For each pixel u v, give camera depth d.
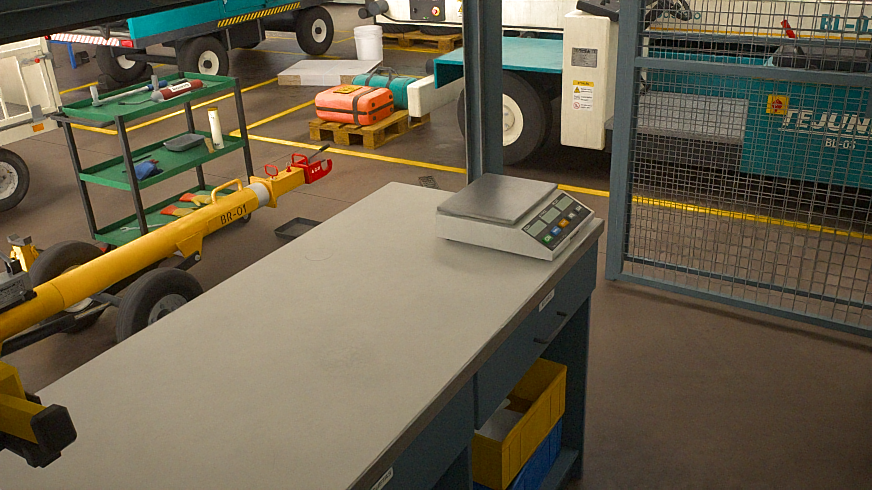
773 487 2.452
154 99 3.898
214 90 4.084
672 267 3.612
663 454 2.612
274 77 7.918
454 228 2.014
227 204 3.740
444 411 1.498
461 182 4.990
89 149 6.002
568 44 4.598
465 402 1.575
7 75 5.136
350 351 1.598
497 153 2.304
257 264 1.983
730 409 2.809
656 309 3.461
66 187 5.252
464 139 5.790
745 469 2.530
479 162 2.289
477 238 1.988
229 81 4.163
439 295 1.793
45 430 0.811
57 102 4.958
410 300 1.778
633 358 3.126
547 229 1.962
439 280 1.859
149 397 1.487
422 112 5.384
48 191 5.198
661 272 3.770
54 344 3.431
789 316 3.254
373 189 4.951
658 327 3.326
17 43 4.937
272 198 3.969
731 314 3.393
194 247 3.563
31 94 5.078
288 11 8.074
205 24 7.161
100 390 1.515
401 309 1.743
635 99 3.388
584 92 4.664
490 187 2.126
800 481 2.470
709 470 2.533
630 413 2.815
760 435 2.675
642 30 3.256
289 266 1.964
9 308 2.877
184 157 4.212
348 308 1.758
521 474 2.145
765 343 3.179
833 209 4.343
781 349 3.135
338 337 1.649
